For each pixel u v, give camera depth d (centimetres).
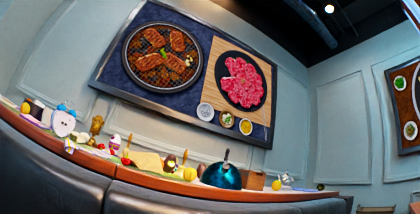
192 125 122.1
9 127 27.9
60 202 24.9
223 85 133.9
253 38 178.6
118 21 113.5
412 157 49.9
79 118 86.2
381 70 103.5
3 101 37.9
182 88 117.7
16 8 38.3
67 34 91.5
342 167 127.7
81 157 46.1
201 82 125.6
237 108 134.6
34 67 74.6
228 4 177.0
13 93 61.9
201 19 147.9
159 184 56.4
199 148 120.3
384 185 71.8
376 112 105.2
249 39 174.7
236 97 136.8
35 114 56.1
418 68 49.3
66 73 88.2
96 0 107.0
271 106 153.6
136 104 101.5
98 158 49.3
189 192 60.4
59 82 84.6
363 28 128.4
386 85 96.0
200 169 97.2
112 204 32.2
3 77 50.6
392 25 80.6
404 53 68.9
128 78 102.3
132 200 36.1
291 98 183.8
